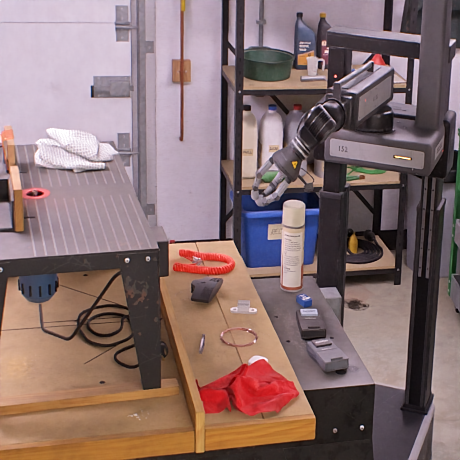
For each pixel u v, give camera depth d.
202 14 5.428
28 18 5.135
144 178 5.472
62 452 2.309
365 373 2.770
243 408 2.476
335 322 3.017
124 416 2.416
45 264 2.323
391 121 3.530
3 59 5.157
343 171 3.880
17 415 2.391
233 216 5.334
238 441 2.423
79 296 2.937
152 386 2.485
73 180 2.742
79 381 2.538
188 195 5.680
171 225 5.701
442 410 4.588
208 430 2.394
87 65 5.278
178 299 2.960
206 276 3.040
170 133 5.556
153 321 2.440
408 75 5.371
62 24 5.187
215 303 2.953
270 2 5.509
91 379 2.550
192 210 5.710
